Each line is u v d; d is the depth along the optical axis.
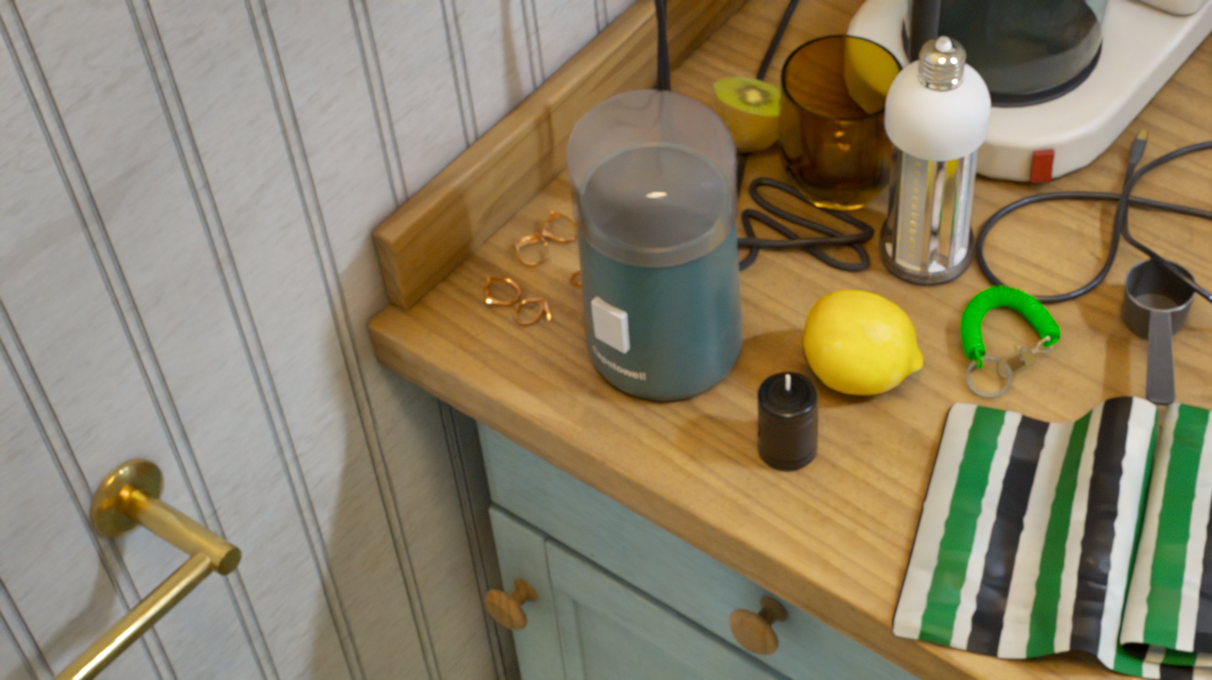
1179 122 1.370
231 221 1.107
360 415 1.298
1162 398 1.196
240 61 1.055
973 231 1.309
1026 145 1.302
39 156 0.975
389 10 1.134
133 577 1.186
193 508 1.201
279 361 1.201
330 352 1.238
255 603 1.303
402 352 1.249
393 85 1.167
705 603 1.339
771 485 1.188
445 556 1.477
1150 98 1.367
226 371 1.165
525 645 1.561
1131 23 1.364
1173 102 1.381
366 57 1.136
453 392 1.247
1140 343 1.259
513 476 1.374
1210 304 1.279
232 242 1.116
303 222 1.158
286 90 1.094
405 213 1.219
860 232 1.306
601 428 1.209
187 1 1.006
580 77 1.293
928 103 1.174
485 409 1.238
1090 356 1.252
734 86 1.328
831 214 1.311
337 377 1.257
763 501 1.182
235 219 1.109
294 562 1.317
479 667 1.611
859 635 1.162
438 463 1.406
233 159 1.085
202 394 1.157
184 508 1.194
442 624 1.524
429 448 1.386
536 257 1.285
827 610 1.164
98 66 0.979
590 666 1.537
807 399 1.161
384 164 1.195
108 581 1.170
